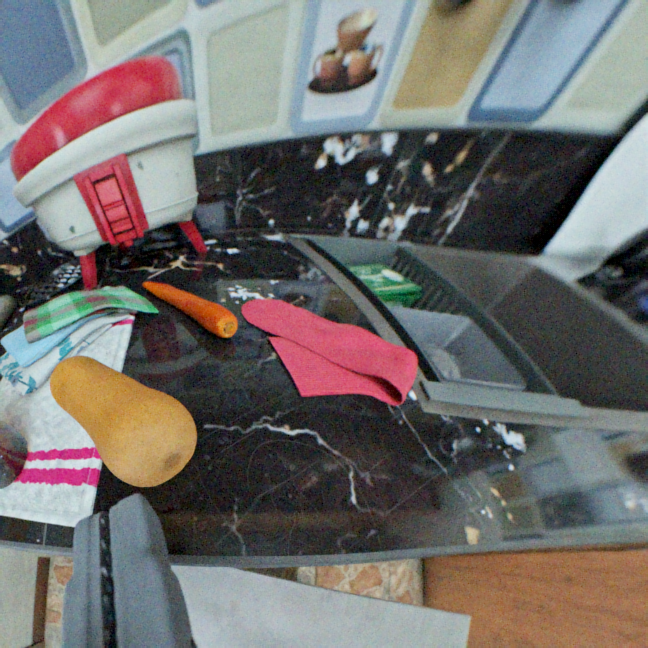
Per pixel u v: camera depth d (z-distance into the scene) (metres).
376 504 0.091
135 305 0.192
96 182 0.095
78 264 0.318
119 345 0.197
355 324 0.111
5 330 0.335
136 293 0.223
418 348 0.076
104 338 0.208
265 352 0.144
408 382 0.076
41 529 0.179
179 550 0.137
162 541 0.064
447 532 0.059
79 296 0.203
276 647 0.177
